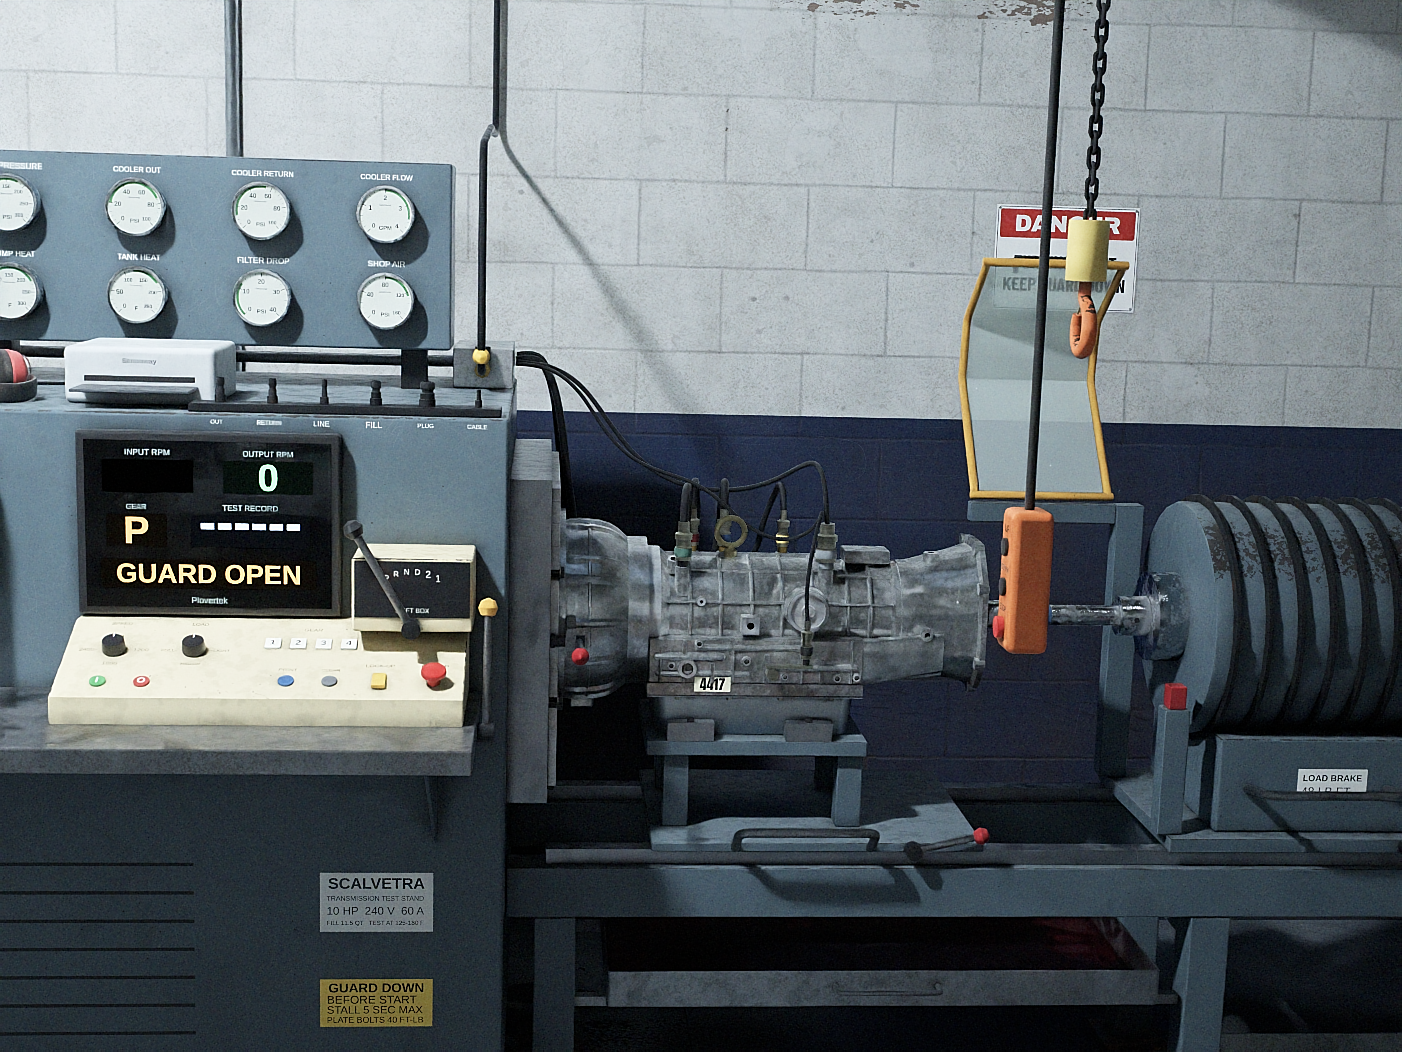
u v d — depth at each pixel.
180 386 3.244
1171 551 3.807
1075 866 3.612
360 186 3.578
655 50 4.396
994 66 4.463
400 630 3.099
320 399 3.199
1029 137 4.497
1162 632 3.694
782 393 4.554
